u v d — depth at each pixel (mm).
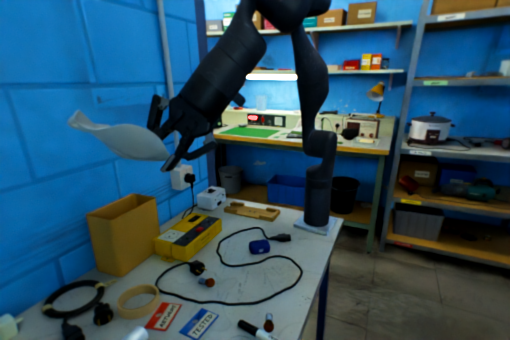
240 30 466
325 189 1017
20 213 689
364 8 2308
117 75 855
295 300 745
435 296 2012
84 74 772
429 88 2505
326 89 864
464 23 2200
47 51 695
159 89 1003
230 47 469
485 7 1892
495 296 2039
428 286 2099
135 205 945
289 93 2954
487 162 2520
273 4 464
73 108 758
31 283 735
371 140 2259
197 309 718
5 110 641
